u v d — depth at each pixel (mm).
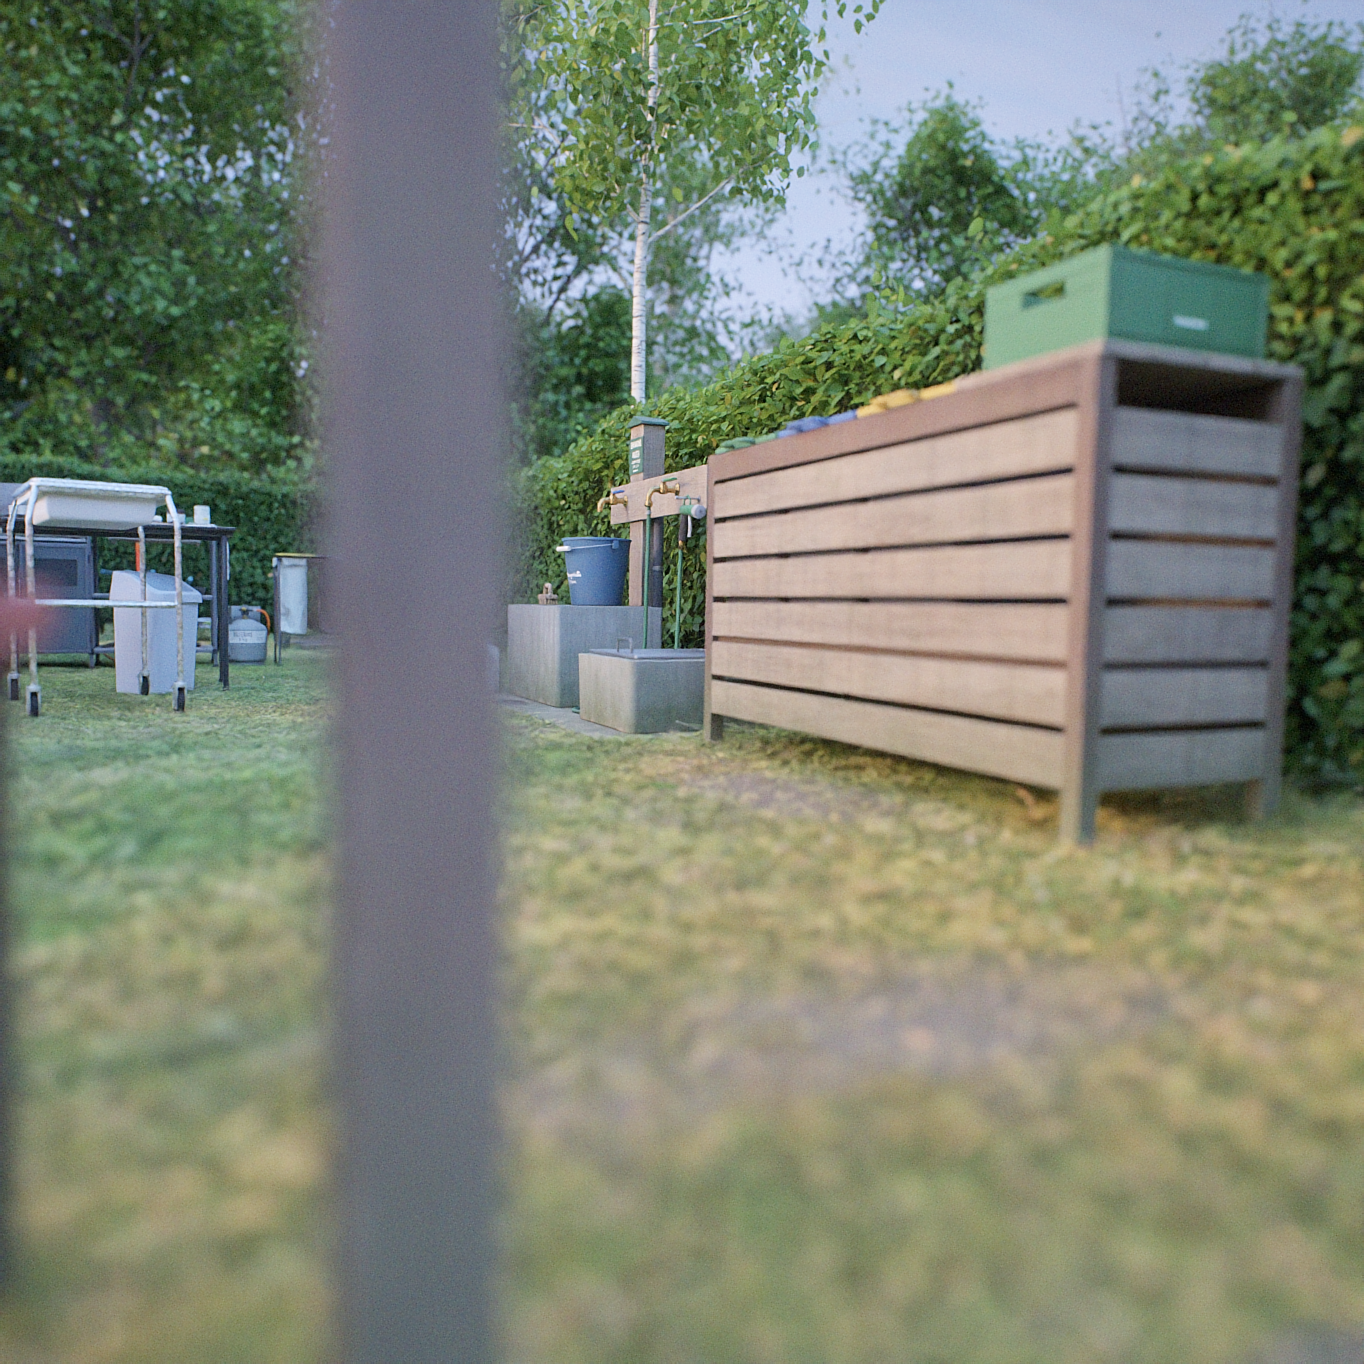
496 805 438
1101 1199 777
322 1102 467
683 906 1494
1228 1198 764
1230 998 1180
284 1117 879
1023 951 1329
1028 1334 621
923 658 2303
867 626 2454
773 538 2836
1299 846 1952
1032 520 1976
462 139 415
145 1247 693
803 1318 642
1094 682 1881
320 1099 474
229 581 10392
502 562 432
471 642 429
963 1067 989
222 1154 813
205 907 1465
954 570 2176
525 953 1251
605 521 5898
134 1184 766
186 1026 1062
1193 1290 665
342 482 406
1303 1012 1137
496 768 437
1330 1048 1042
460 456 422
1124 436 1872
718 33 6106
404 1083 431
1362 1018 1135
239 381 12971
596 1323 635
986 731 2097
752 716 2955
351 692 412
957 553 2167
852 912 1447
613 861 1726
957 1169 813
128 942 1306
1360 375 2154
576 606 4227
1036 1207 753
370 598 412
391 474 412
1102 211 2652
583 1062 964
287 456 14185
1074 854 1859
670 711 3449
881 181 18890
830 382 3663
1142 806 2328
